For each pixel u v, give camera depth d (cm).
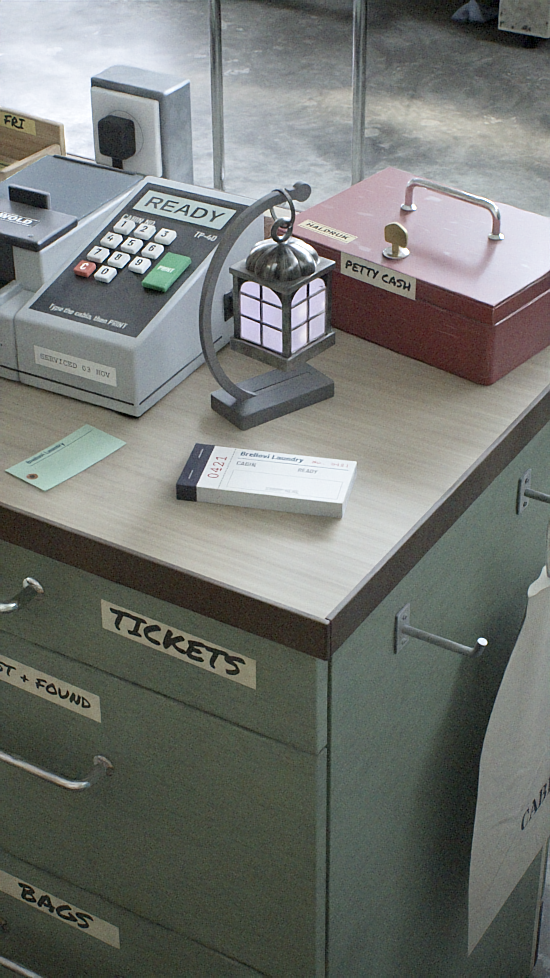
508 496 164.2
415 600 151.4
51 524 142.1
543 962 223.6
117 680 151.8
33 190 162.8
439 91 467.3
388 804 160.2
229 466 146.2
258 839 152.1
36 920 177.0
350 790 151.0
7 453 150.9
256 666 141.5
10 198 164.3
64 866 169.7
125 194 167.2
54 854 169.6
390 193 173.8
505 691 166.2
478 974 202.0
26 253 158.1
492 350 157.3
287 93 466.9
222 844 155.1
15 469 148.5
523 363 162.9
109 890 167.7
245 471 145.5
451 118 452.0
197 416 155.6
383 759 155.8
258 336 152.7
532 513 171.6
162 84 186.0
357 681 145.4
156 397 156.3
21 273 159.6
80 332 153.2
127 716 153.4
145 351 152.5
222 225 161.8
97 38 502.5
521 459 164.3
